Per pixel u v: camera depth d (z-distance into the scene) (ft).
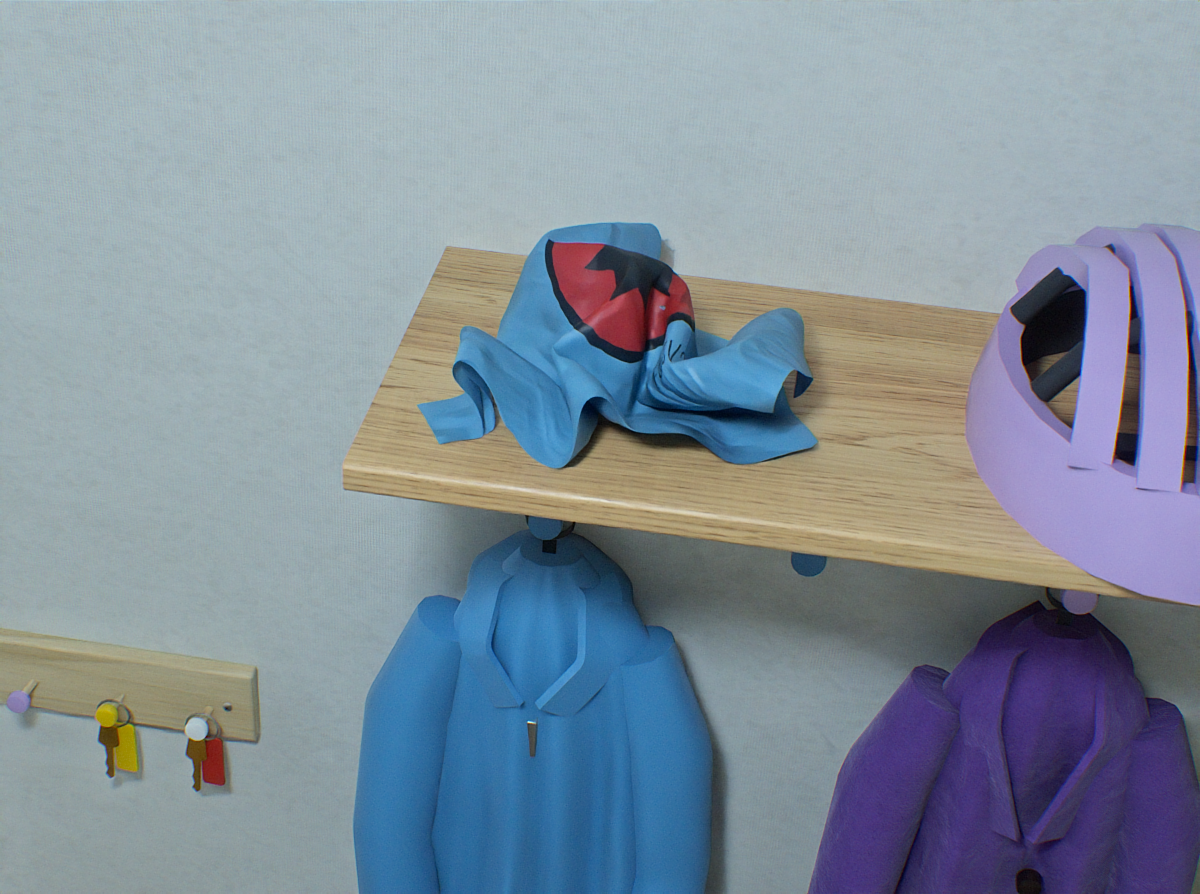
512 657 4.225
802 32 3.630
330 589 4.618
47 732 5.067
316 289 4.140
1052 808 4.149
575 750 4.356
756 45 3.660
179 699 4.842
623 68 3.732
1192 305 3.126
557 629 4.183
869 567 4.310
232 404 4.353
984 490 3.326
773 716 4.609
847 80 3.669
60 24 3.884
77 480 4.558
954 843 4.282
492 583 4.220
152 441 4.453
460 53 3.772
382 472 3.289
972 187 3.750
